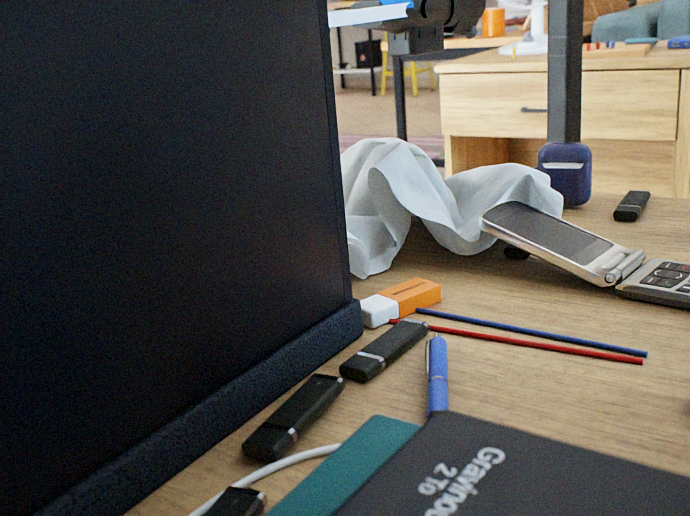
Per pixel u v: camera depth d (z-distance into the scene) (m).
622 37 2.430
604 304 0.474
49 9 0.262
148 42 0.300
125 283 0.304
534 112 1.862
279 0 0.363
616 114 1.790
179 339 0.333
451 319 0.472
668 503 0.202
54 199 0.272
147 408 0.322
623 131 1.793
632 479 0.213
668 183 2.197
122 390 0.309
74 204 0.280
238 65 0.344
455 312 0.481
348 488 0.245
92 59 0.279
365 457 0.261
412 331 0.441
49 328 0.277
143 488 0.322
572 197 0.661
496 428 0.242
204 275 0.341
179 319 0.331
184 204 0.326
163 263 0.320
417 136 5.019
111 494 0.307
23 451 0.274
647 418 0.350
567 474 0.217
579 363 0.405
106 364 0.301
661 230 0.597
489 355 0.422
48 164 0.269
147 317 0.316
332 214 0.421
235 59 0.342
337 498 0.241
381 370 0.413
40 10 0.260
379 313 0.466
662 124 1.740
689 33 2.329
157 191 0.312
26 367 0.271
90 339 0.293
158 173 0.312
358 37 7.727
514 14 6.154
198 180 0.331
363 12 0.709
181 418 0.338
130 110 0.296
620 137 1.801
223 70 0.336
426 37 0.791
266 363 0.384
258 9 0.351
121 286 0.302
